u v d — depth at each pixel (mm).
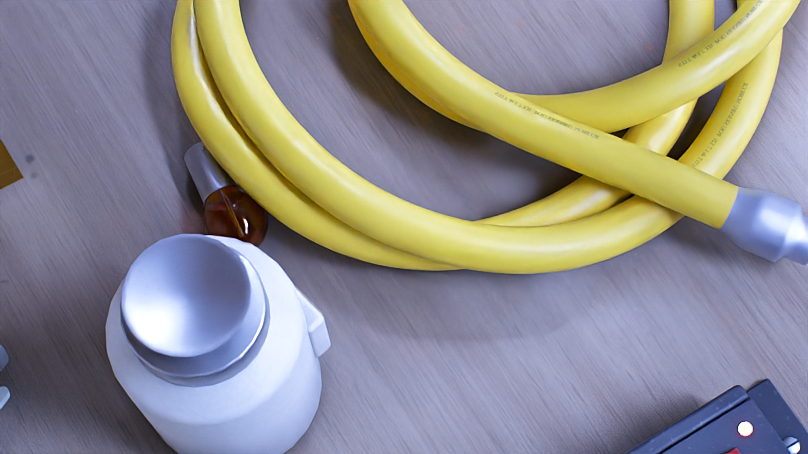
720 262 605
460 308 602
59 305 608
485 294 604
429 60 596
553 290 603
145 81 636
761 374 591
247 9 645
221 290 493
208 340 486
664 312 599
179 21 620
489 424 588
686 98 596
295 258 611
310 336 546
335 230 589
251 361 507
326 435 589
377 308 603
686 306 600
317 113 630
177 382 502
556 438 585
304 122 629
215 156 599
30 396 597
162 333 488
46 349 602
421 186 618
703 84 594
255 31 642
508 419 588
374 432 588
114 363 518
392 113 629
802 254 579
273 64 637
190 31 616
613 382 591
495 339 598
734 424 551
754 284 602
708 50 595
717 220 581
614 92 596
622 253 595
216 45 597
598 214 592
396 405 591
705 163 600
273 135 583
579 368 594
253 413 518
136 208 619
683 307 600
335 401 593
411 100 630
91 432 592
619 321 599
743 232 578
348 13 643
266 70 636
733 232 581
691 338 596
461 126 626
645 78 595
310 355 548
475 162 621
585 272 605
